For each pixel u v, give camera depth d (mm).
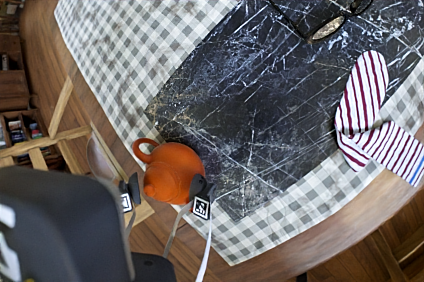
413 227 713
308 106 222
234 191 270
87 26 338
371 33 178
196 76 265
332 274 944
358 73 192
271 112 239
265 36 227
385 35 170
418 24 143
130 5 292
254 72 238
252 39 233
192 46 264
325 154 222
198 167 237
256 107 244
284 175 243
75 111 1533
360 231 215
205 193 185
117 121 332
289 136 235
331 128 215
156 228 1366
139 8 286
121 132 331
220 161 271
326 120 216
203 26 254
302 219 243
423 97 161
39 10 1800
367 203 209
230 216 279
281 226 255
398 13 154
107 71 326
